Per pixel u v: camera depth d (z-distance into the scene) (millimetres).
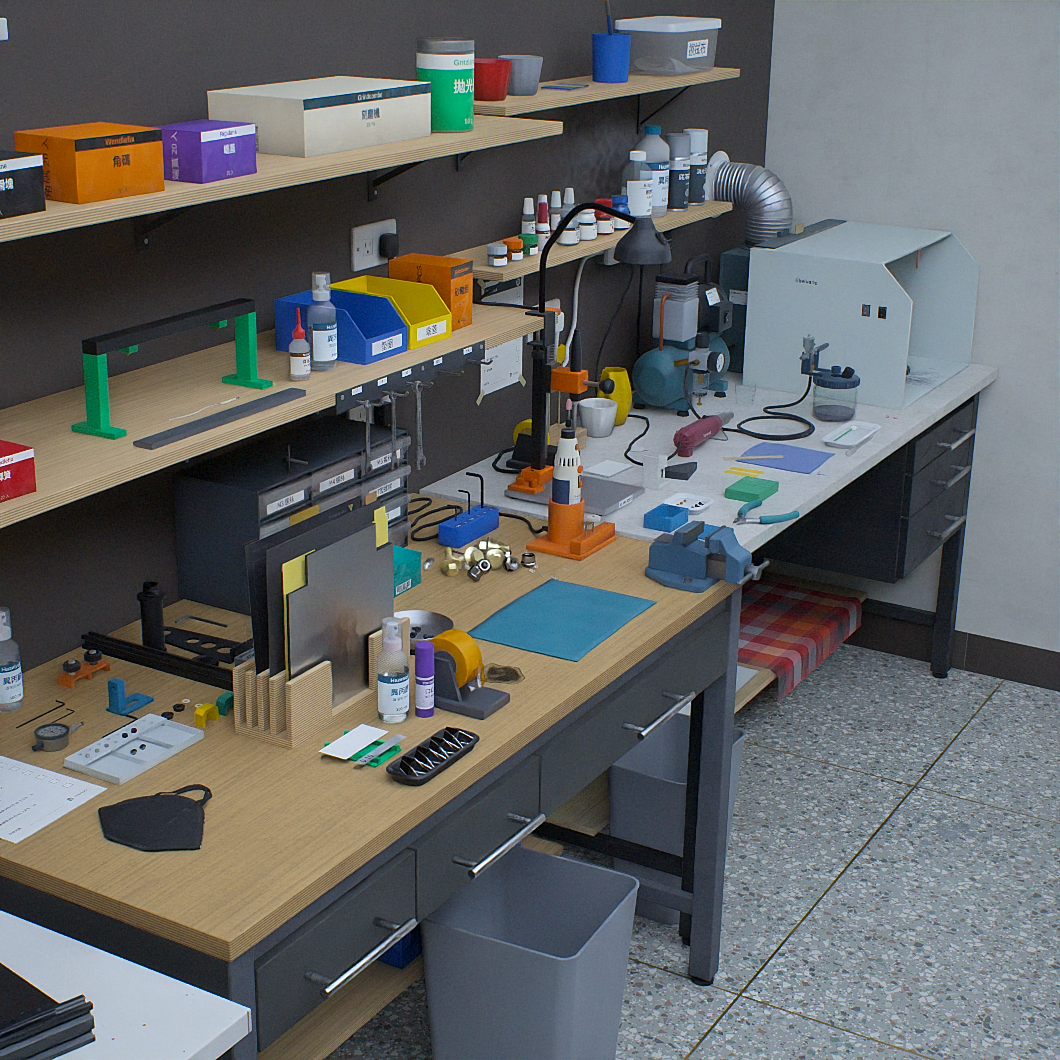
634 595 2682
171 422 2225
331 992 1896
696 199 3653
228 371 2470
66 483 1986
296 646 2165
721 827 2949
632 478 3231
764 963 3116
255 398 2339
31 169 1870
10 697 2248
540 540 2883
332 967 1972
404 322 2598
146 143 2005
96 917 1868
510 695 2335
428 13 2925
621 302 3618
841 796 3708
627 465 3289
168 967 1831
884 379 3700
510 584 2717
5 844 1946
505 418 3388
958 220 4035
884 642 4422
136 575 2554
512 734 2226
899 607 4300
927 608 4338
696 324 3651
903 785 3759
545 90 3130
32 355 2300
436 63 2571
